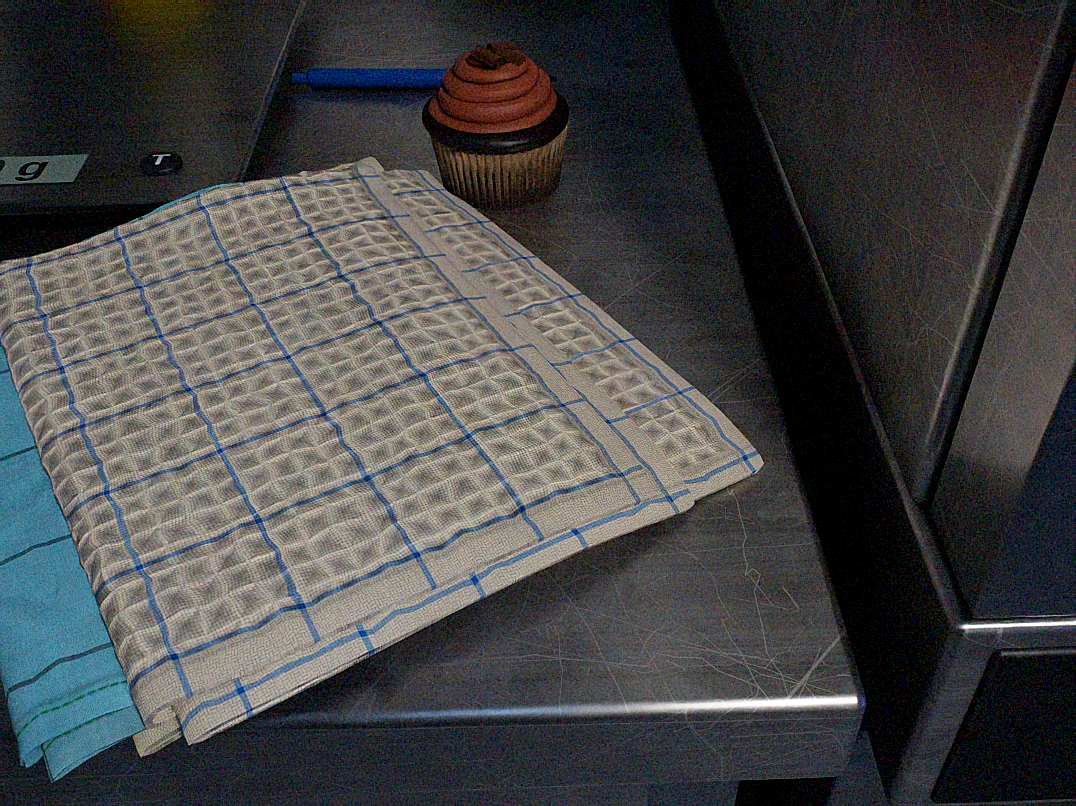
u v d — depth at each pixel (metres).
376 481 0.318
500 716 0.284
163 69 0.537
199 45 0.558
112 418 0.342
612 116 0.536
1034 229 0.231
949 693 0.295
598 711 0.284
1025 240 0.236
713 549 0.324
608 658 0.296
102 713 0.272
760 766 0.302
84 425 0.340
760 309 0.502
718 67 0.589
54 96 0.517
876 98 0.325
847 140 0.356
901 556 0.316
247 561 0.296
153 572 0.294
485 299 0.394
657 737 0.291
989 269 0.252
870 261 0.336
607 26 0.620
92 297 0.392
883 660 0.336
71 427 0.340
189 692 0.268
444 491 0.315
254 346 0.368
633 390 0.365
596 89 0.559
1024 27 0.227
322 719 0.284
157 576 0.293
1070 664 0.283
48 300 0.391
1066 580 0.263
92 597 0.299
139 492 0.317
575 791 0.325
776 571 0.317
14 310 0.387
